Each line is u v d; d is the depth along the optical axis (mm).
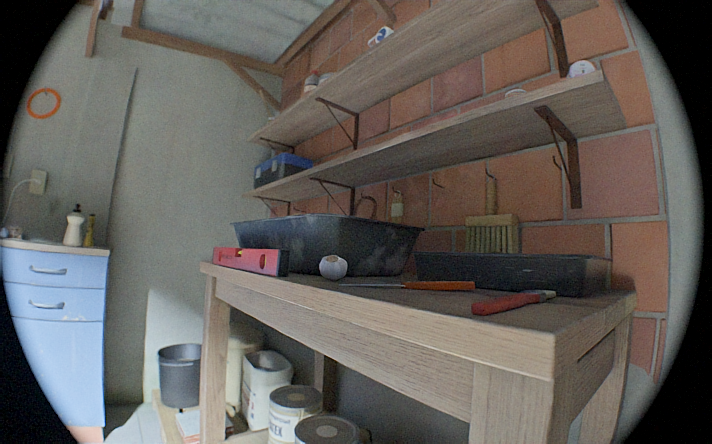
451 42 853
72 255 1066
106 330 1448
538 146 739
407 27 811
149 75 1640
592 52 652
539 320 246
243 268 708
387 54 934
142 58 1615
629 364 536
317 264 642
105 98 1445
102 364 1172
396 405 999
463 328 253
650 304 527
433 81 1051
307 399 934
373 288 457
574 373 247
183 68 1761
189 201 1762
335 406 1251
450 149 809
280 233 737
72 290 1057
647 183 556
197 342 1736
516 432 226
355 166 1012
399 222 1054
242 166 1975
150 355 1571
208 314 957
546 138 686
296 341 1556
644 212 557
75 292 1063
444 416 855
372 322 339
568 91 483
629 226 578
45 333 974
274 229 756
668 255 511
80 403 1019
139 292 1565
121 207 1536
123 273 1523
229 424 1205
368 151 883
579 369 337
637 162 574
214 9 1535
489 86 874
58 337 1005
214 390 943
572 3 640
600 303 357
